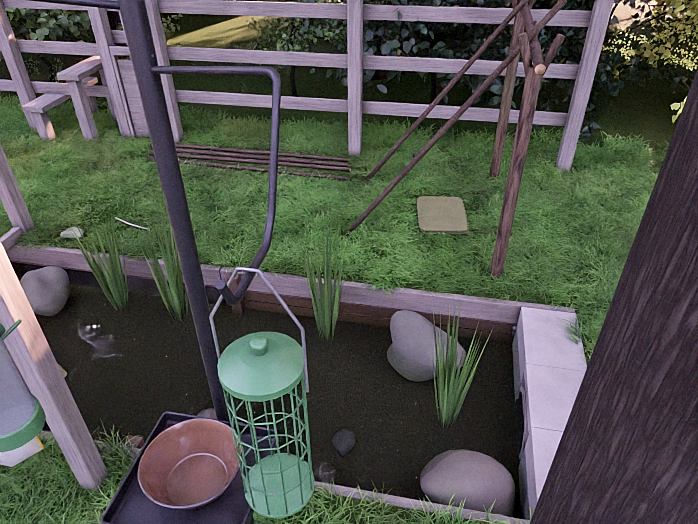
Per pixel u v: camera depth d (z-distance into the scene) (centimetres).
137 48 54.4
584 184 361.8
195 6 378.4
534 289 277.0
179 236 67.7
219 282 38.8
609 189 358.5
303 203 349.9
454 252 303.5
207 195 361.4
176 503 79.1
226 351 51.1
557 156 399.9
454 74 384.3
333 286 275.3
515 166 249.8
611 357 77.4
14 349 151.5
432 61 367.4
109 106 462.5
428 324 266.2
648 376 70.7
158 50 393.2
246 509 78.5
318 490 189.3
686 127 60.4
